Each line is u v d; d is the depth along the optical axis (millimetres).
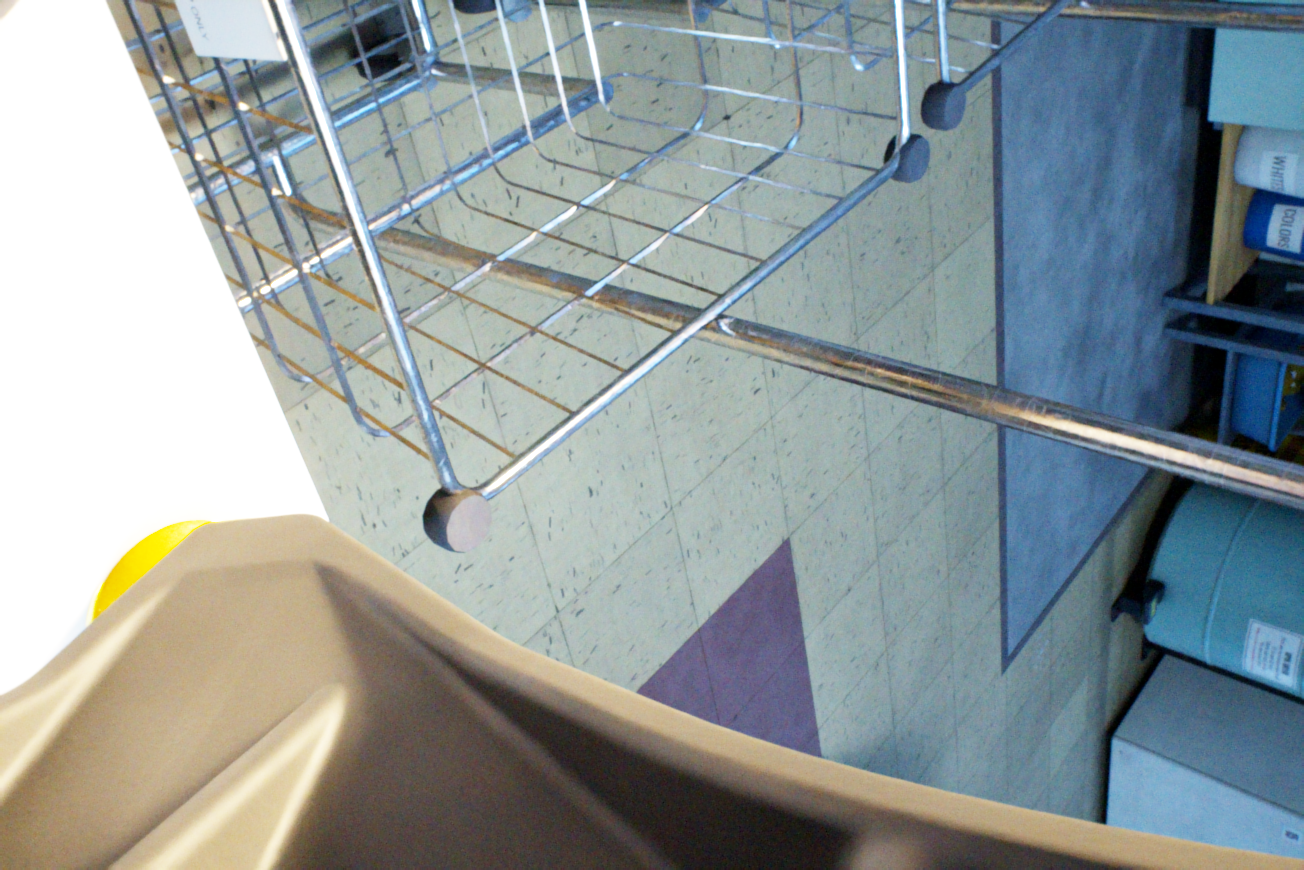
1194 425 4526
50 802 77
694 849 59
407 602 88
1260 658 4150
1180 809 4709
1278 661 4106
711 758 55
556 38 1684
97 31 387
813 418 2475
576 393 1915
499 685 74
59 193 392
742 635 2500
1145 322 3826
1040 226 3043
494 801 69
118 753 80
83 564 433
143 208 414
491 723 76
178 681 87
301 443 1549
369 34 1461
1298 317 3653
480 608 1885
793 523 2531
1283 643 4065
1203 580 4207
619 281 1919
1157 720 4768
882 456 2746
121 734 82
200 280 437
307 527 106
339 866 67
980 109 2646
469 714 77
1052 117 2924
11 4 343
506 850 66
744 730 2615
